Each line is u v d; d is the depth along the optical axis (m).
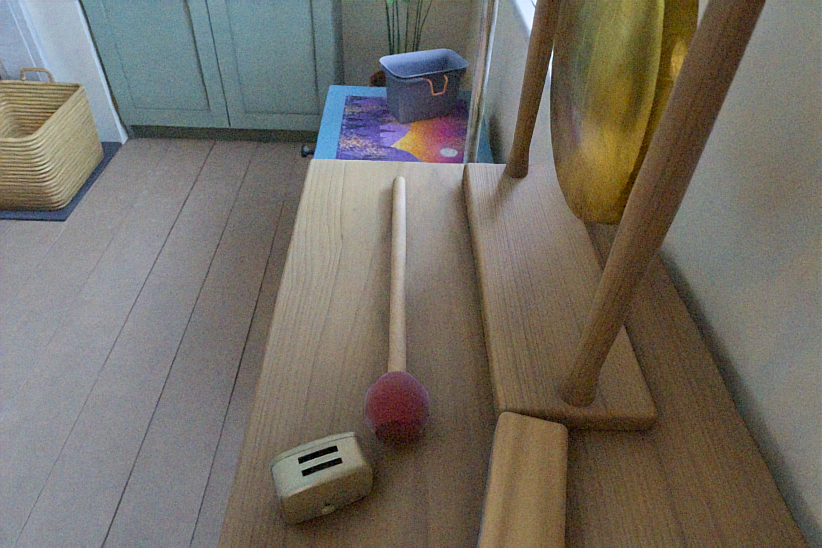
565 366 0.406
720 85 0.229
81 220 1.817
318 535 0.332
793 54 0.402
